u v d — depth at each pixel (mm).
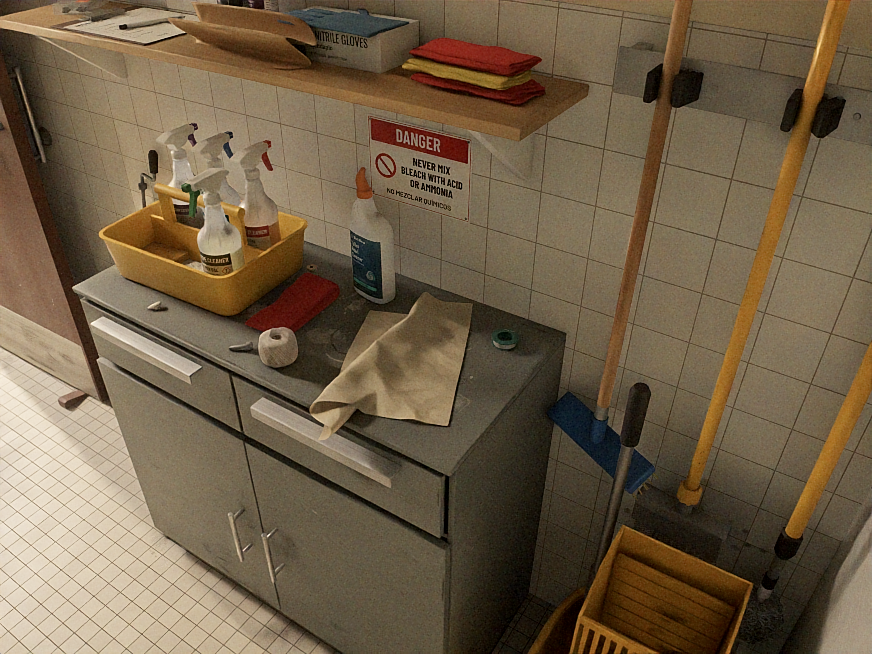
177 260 1605
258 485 1545
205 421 1533
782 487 1349
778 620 1371
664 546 1297
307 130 1570
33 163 2073
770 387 1260
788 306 1169
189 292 1497
